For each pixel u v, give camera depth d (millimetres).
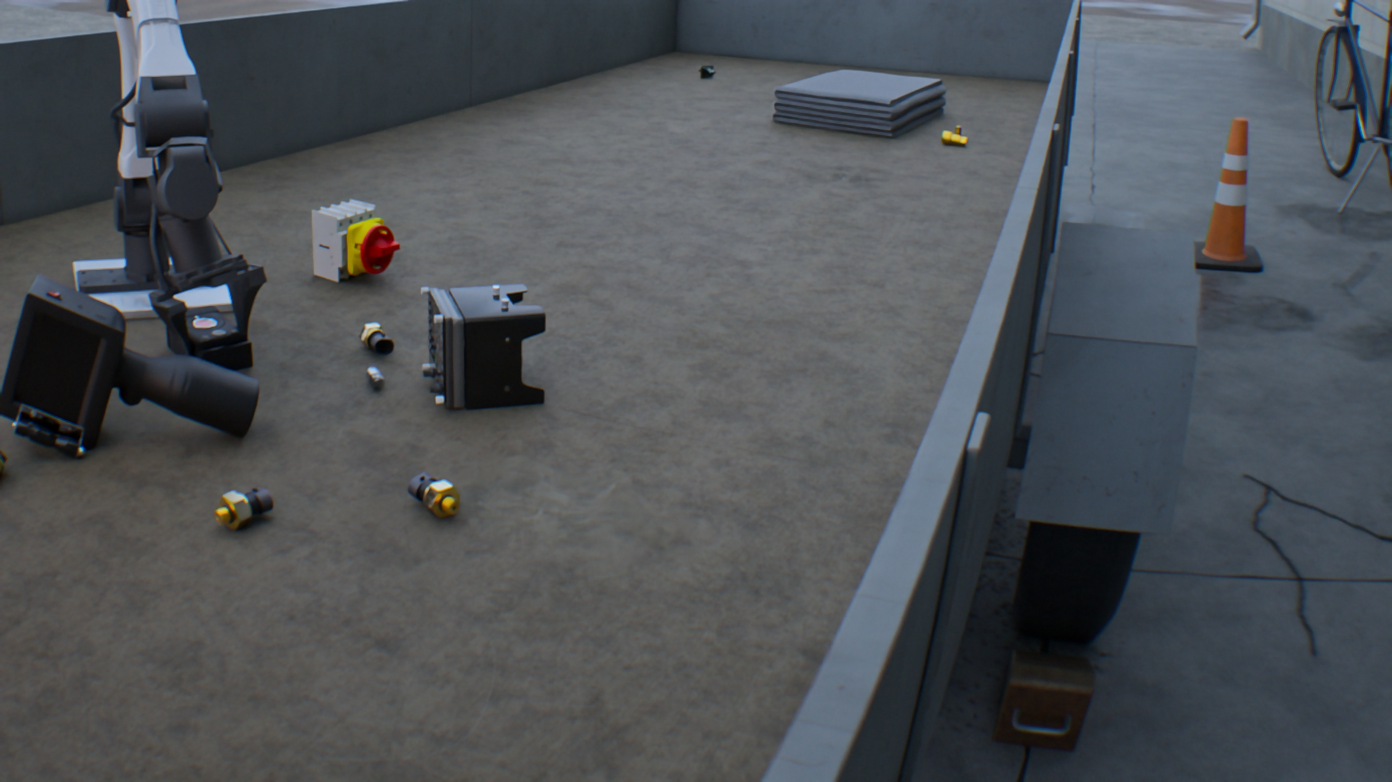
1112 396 1158
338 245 1442
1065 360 1203
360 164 2145
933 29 3658
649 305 1417
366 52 2422
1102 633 1352
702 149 2399
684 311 1396
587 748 578
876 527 850
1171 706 1144
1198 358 2375
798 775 234
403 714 601
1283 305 2671
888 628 300
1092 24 11780
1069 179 4348
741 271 1563
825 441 1020
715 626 715
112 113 1275
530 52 3101
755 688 639
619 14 3626
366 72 2425
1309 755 958
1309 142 4960
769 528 857
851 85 2764
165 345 1176
